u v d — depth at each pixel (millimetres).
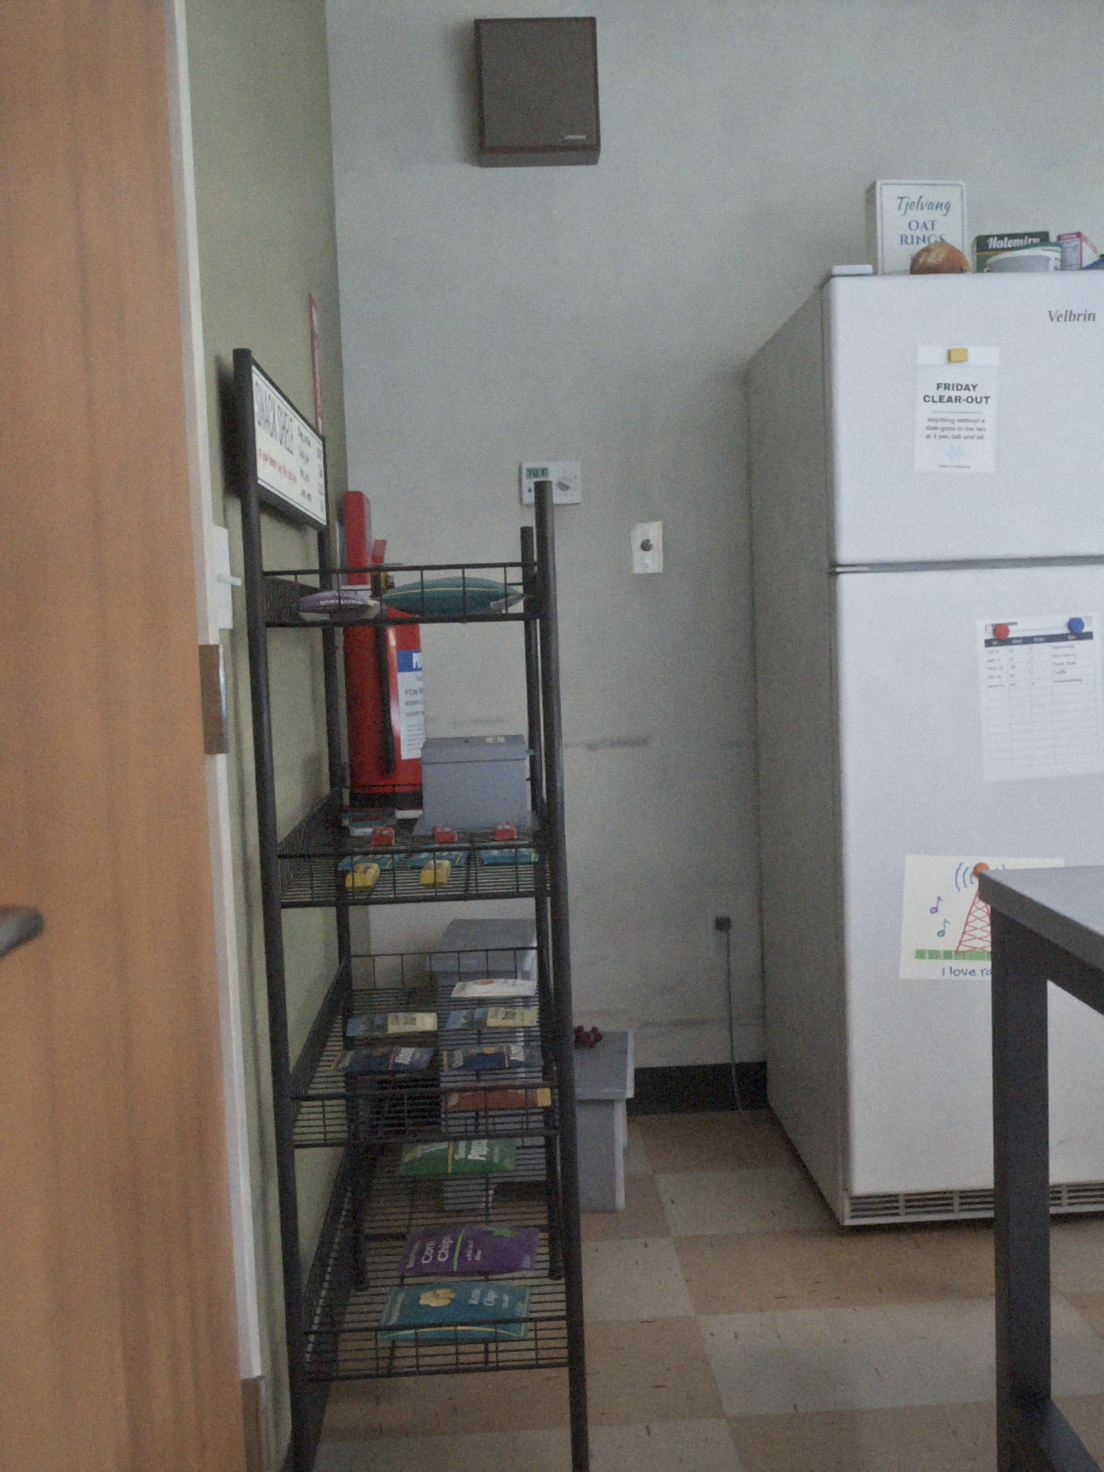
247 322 1868
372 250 3134
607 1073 2808
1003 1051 1615
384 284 3141
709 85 3139
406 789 2643
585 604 3213
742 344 3185
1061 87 3173
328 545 2371
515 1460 1944
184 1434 1264
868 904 2460
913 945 2469
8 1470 828
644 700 3235
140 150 1299
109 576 1135
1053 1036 2493
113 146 1201
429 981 3262
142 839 1206
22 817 903
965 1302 2341
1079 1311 2295
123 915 1135
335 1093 1698
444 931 3255
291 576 2191
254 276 1943
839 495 2407
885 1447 1941
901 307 2386
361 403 3158
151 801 1243
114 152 1204
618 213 3151
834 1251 2549
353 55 3101
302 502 2064
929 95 3162
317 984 2298
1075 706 2450
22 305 944
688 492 3205
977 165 3178
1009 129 3175
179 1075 1305
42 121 1003
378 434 3165
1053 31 3163
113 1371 1052
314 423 2575
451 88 3115
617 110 3135
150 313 1314
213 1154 1439
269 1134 1779
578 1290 1720
